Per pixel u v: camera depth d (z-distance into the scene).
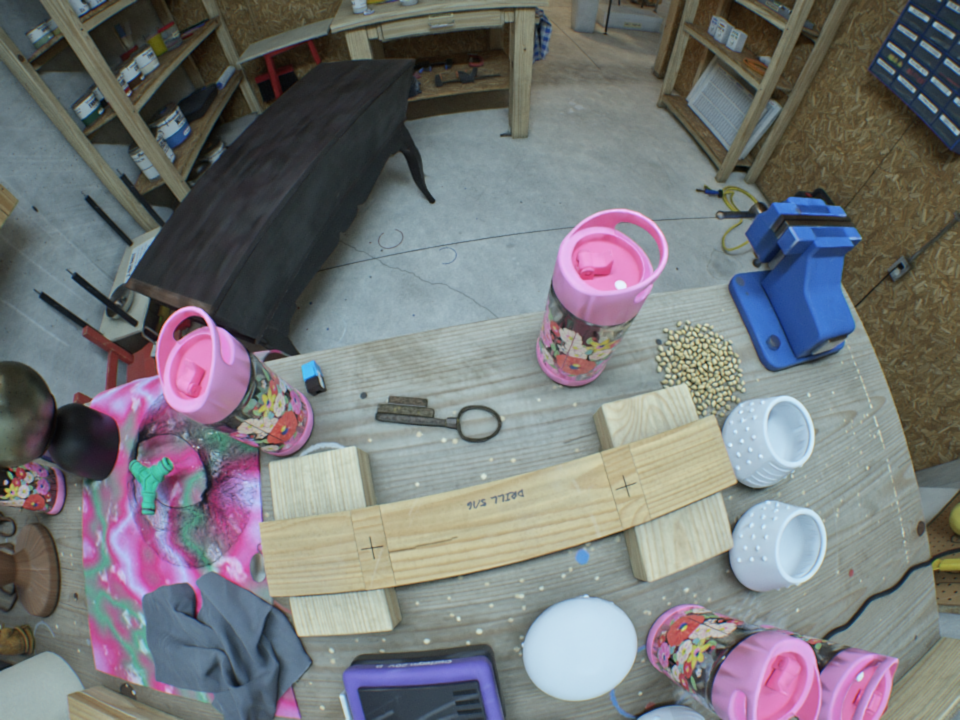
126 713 0.178
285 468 0.305
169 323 0.211
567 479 0.283
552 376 0.364
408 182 1.743
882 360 1.148
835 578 0.272
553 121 1.952
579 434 0.354
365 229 1.625
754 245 0.401
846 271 1.292
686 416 0.320
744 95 1.514
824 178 1.269
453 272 1.516
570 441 0.352
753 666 0.139
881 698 0.109
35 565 0.237
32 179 0.608
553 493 0.279
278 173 0.835
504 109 2.007
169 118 1.118
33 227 0.646
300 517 0.272
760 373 0.374
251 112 1.946
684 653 0.205
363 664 0.246
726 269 1.526
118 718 0.164
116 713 0.170
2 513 0.278
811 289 0.329
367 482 0.319
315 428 0.359
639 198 1.691
